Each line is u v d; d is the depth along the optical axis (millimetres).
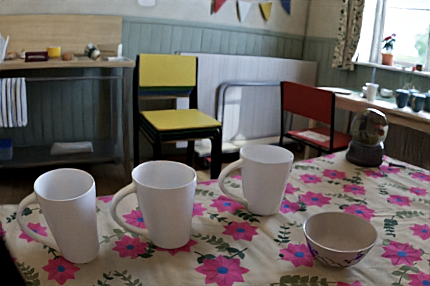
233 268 328
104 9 1791
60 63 1217
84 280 221
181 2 2250
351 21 2770
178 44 2323
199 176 2177
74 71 1716
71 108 1744
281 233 426
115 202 288
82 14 1662
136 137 1707
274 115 2903
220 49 2623
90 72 1818
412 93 1989
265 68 2711
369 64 2625
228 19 2611
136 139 1710
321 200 551
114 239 315
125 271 266
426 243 422
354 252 322
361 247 379
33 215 279
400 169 760
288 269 344
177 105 2175
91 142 1863
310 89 1838
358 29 2757
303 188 594
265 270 335
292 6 3101
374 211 525
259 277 320
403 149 2433
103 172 1853
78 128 1809
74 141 1793
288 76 2926
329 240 402
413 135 2365
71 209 226
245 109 2648
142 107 2200
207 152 2293
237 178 596
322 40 3132
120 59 1557
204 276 301
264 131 2854
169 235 325
